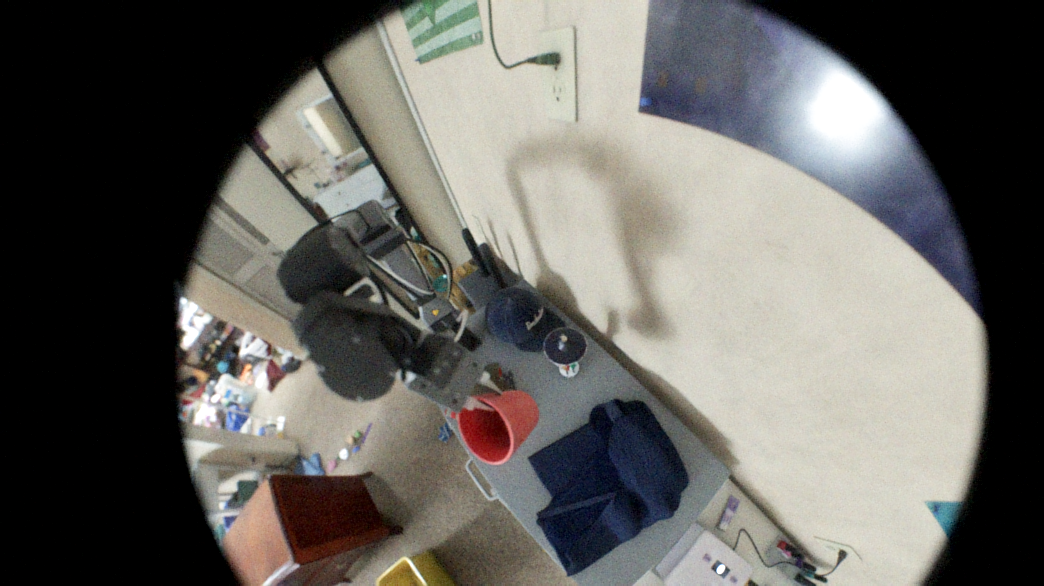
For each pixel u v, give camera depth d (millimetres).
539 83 202
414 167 644
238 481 723
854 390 180
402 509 1114
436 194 792
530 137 298
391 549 1000
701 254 254
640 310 442
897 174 63
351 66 261
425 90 355
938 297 76
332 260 114
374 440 1285
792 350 230
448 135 464
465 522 1111
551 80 187
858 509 238
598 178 281
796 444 306
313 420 1318
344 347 112
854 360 166
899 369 126
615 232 341
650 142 190
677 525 440
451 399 237
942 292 73
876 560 230
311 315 96
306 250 101
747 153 136
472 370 257
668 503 405
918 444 127
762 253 192
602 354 615
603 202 311
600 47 129
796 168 114
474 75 243
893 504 174
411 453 1264
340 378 118
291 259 98
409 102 434
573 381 584
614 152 230
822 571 437
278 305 1143
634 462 450
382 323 148
